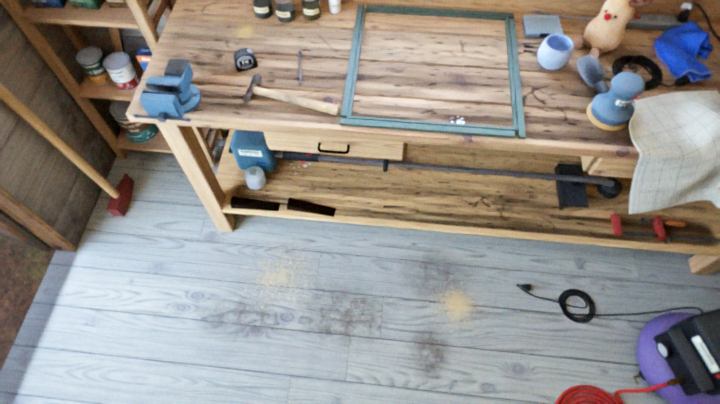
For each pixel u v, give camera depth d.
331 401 1.894
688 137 1.398
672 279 2.129
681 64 1.505
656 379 1.781
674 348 1.698
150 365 1.974
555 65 1.507
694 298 2.083
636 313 1.967
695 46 1.543
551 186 2.125
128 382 1.941
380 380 1.931
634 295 2.094
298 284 2.142
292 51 1.613
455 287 2.124
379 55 1.597
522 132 1.411
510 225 2.029
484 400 1.887
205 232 2.281
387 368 1.954
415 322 2.048
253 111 1.482
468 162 2.196
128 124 2.278
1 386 1.941
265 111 1.481
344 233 2.268
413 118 1.458
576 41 1.580
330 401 1.894
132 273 2.180
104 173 2.414
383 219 2.053
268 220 2.309
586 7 1.653
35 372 1.966
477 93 1.506
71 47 2.089
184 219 2.319
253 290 2.131
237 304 2.100
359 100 1.498
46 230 2.044
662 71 1.542
